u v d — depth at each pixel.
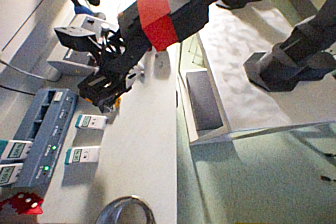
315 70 0.377
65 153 0.361
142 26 0.127
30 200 0.301
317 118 0.360
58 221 0.297
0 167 0.259
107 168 0.344
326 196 1.042
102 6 0.674
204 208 1.019
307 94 0.393
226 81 0.418
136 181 0.330
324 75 0.412
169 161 0.349
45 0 0.430
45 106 0.370
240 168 1.137
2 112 0.363
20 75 0.405
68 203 0.312
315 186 1.073
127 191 0.321
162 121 0.398
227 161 1.163
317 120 0.358
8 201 0.289
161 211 0.303
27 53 0.424
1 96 0.360
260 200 1.037
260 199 1.039
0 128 0.349
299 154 1.180
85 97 0.190
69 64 0.403
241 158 1.172
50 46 0.489
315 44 0.292
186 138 1.256
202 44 0.505
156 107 0.419
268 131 0.690
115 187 0.325
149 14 0.126
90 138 0.379
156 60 0.507
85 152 0.340
